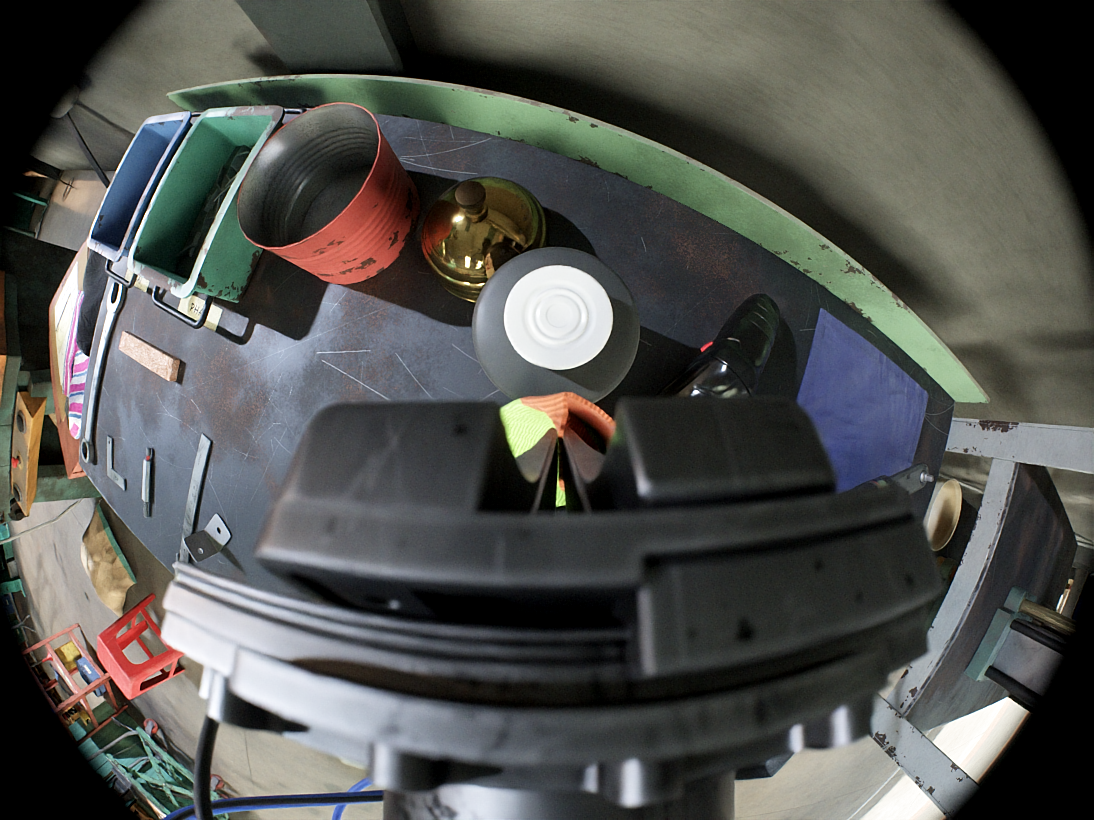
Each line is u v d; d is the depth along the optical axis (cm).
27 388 47.3
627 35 24.2
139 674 74.9
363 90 25.7
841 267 26.0
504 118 26.8
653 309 30.6
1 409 34.3
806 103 22.4
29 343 48.9
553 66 31.8
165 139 26.3
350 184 29.7
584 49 27.9
